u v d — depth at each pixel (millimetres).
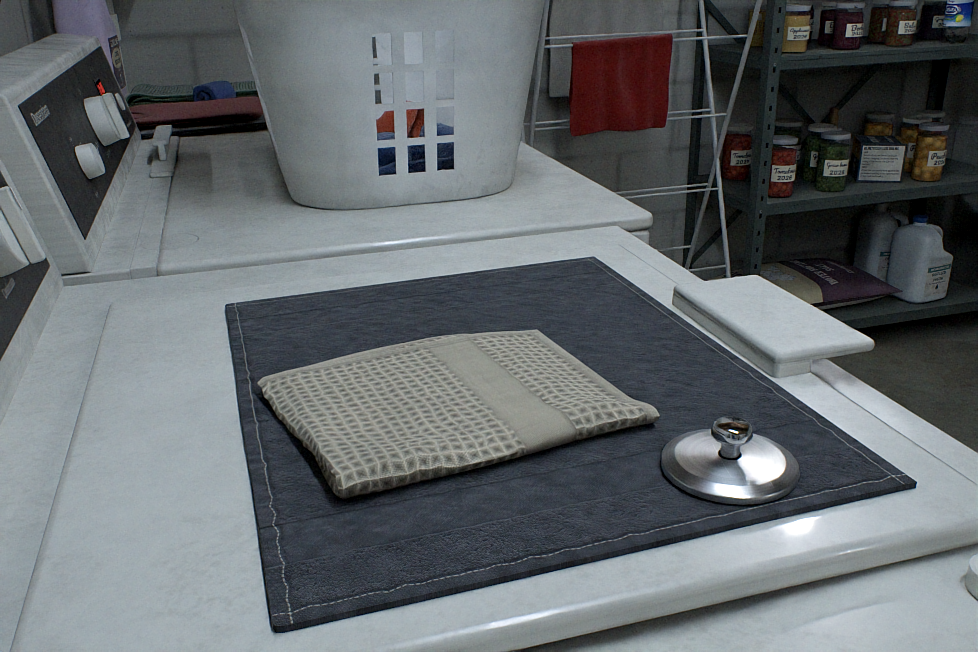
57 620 365
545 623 360
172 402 546
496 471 455
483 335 591
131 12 2254
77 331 703
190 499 445
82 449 495
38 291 722
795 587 401
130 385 570
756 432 485
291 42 923
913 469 453
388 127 1314
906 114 3014
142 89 2007
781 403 515
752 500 419
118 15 2248
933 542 407
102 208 978
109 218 1003
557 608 364
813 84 2873
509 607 365
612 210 995
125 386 568
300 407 502
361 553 395
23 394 601
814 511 422
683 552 395
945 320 3042
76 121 1009
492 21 959
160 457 485
